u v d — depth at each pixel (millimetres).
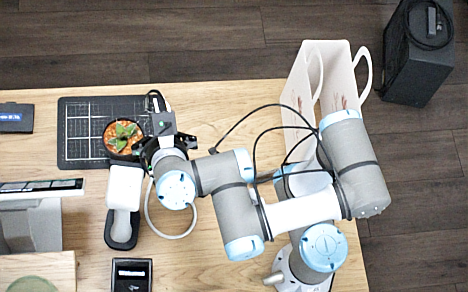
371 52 2766
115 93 1682
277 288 1519
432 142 2624
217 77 2617
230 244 1181
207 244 1550
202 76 2610
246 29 2730
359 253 1590
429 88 2557
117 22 2662
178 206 1210
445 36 2478
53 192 1278
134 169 1403
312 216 1198
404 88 2576
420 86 2553
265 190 1626
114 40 2625
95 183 1575
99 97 1668
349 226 1616
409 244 2430
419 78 2509
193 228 1561
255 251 1183
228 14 2749
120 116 1654
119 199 1378
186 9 2732
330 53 1580
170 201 1205
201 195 1305
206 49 2664
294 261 1424
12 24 2593
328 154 1252
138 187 1392
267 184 1634
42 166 1575
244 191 1220
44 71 2526
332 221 1425
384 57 2724
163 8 2719
